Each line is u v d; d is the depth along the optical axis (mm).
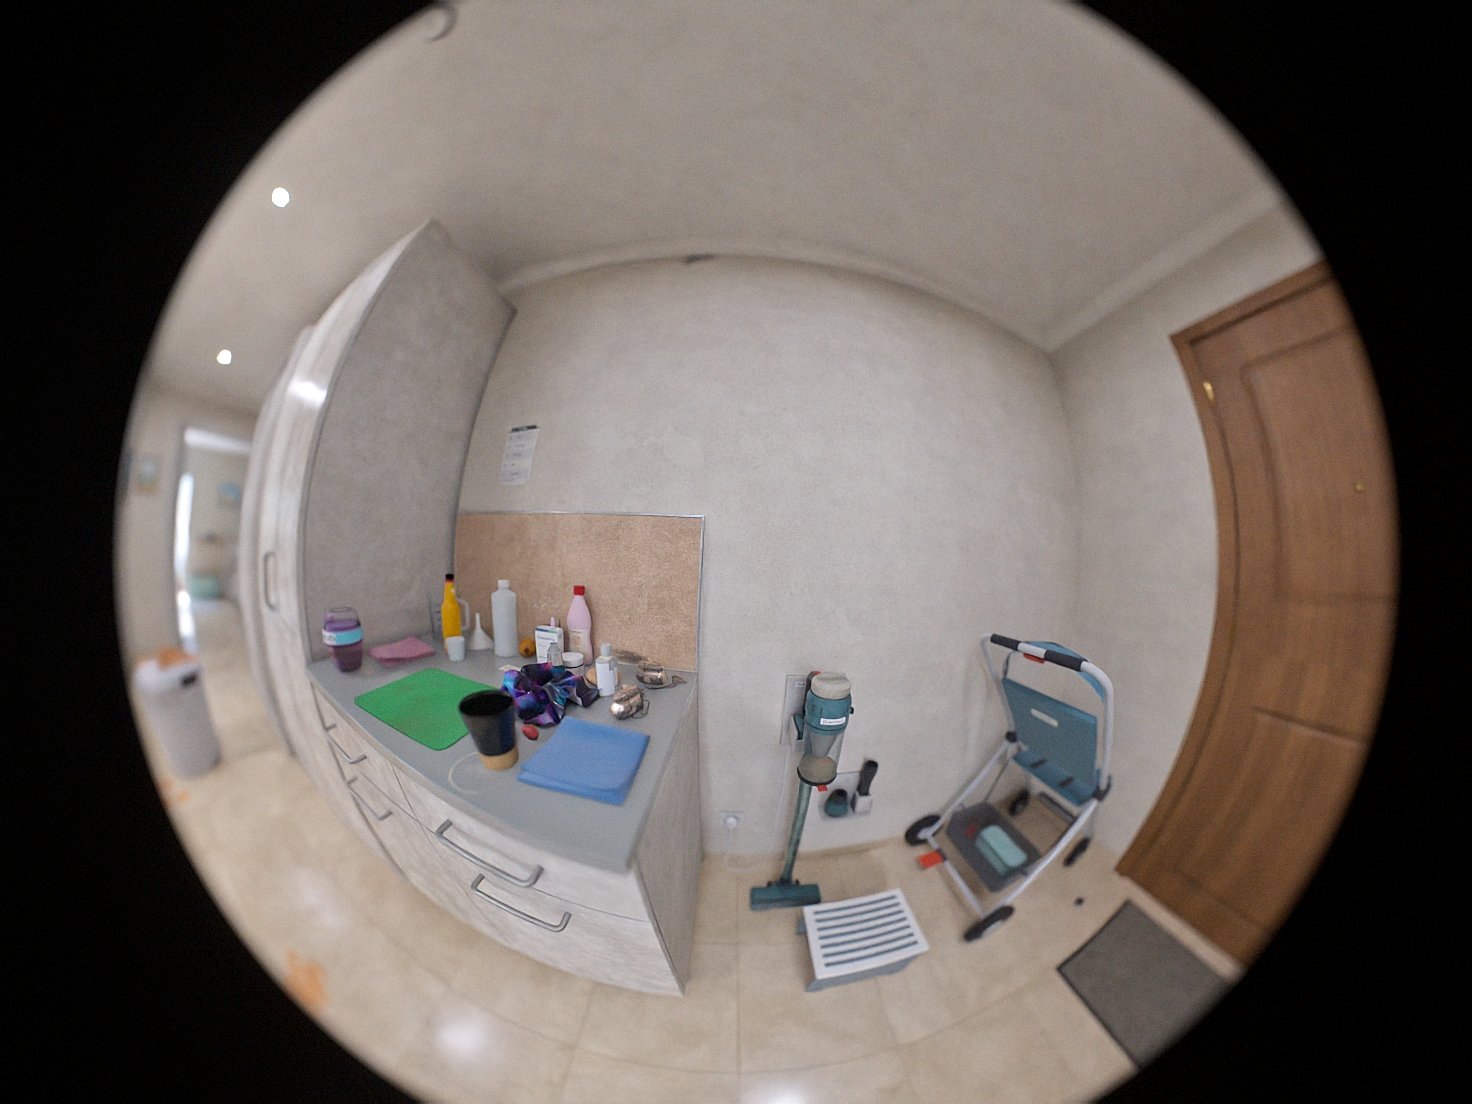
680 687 617
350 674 212
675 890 313
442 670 403
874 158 312
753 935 418
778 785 742
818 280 760
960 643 774
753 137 290
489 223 355
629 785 283
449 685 360
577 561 704
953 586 772
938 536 770
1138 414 446
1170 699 294
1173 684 299
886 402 765
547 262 647
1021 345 812
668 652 716
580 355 717
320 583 202
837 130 242
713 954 341
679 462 734
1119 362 457
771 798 740
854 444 758
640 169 364
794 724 679
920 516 767
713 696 734
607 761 313
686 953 284
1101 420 631
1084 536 795
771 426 747
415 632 507
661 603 716
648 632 713
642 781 299
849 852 752
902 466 765
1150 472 445
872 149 282
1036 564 796
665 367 732
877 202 472
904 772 764
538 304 704
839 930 343
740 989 231
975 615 777
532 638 694
